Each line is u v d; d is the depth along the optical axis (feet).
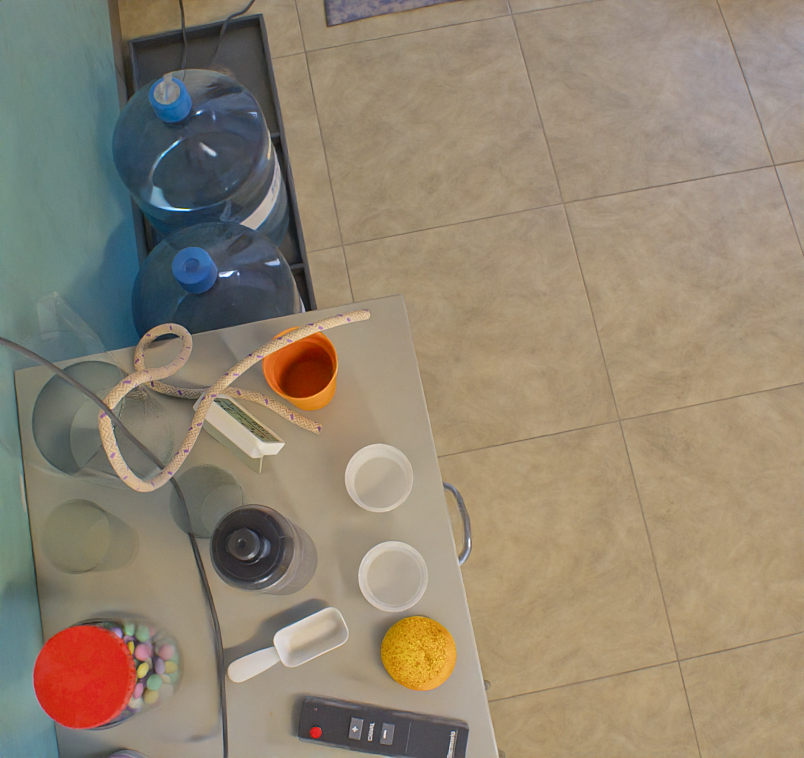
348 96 6.637
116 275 5.384
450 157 6.502
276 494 3.357
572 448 6.003
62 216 4.518
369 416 3.413
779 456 5.947
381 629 3.236
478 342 6.184
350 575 3.282
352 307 3.511
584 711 5.622
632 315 6.196
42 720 3.107
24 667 3.059
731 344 6.130
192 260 4.639
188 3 6.866
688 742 5.557
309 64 6.708
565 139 6.509
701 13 6.722
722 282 6.232
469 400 6.095
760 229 6.313
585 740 5.582
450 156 6.504
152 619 3.266
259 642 3.238
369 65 6.691
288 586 2.873
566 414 6.054
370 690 3.189
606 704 5.627
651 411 6.042
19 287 3.739
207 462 3.391
